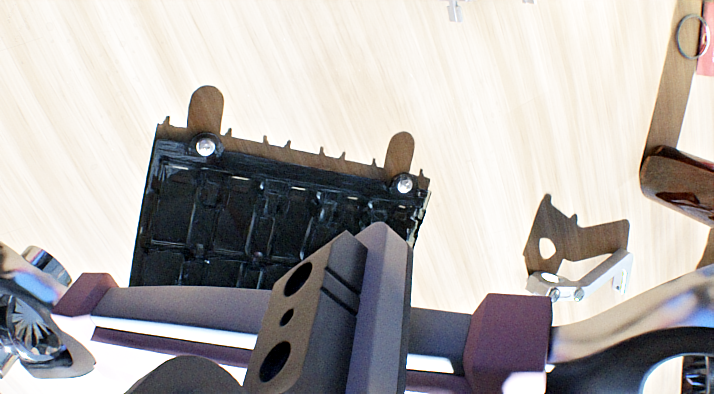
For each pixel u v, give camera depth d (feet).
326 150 0.919
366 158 0.952
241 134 0.855
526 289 1.157
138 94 0.772
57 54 0.705
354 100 0.908
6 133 0.710
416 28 0.905
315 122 0.895
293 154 0.899
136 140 0.794
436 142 0.995
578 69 1.069
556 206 1.169
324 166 0.927
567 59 1.049
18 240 0.766
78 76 0.728
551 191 1.148
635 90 1.155
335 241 0.273
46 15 0.681
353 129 0.925
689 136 1.294
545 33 1.008
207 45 0.788
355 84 0.899
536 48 1.011
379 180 0.977
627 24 1.084
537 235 1.175
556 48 1.030
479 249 1.121
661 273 1.440
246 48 0.812
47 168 0.752
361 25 0.868
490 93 1.005
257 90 0.841
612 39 1.080
